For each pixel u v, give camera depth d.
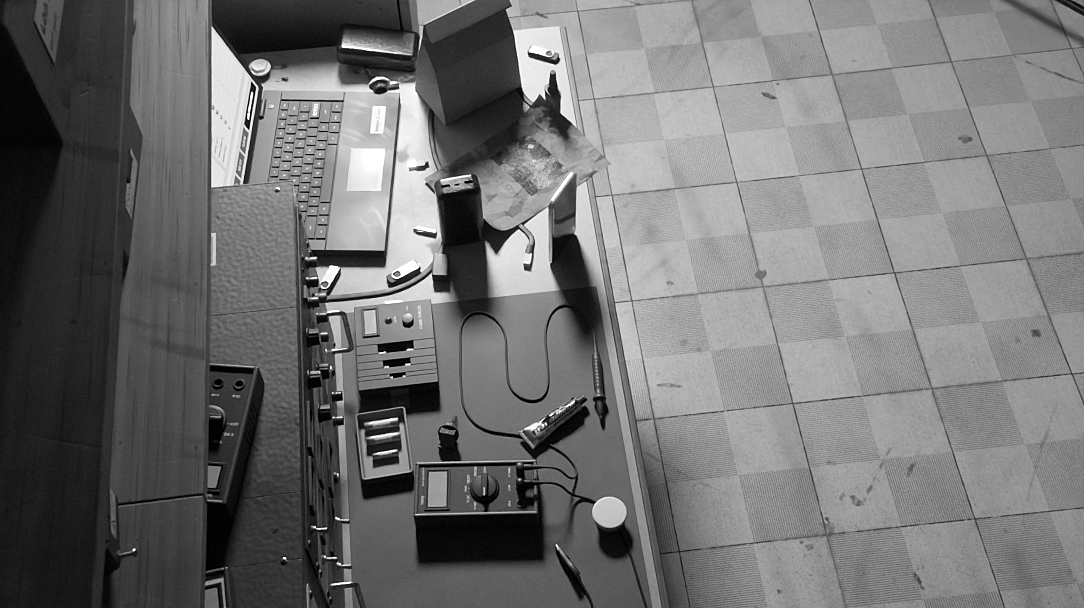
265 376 1.642
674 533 2.814
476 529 1.961
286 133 2.337
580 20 3.600
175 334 1.324
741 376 3.015
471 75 2.327
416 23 3.188
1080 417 2.961
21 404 0.944
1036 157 3.346
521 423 2.053
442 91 2.311
